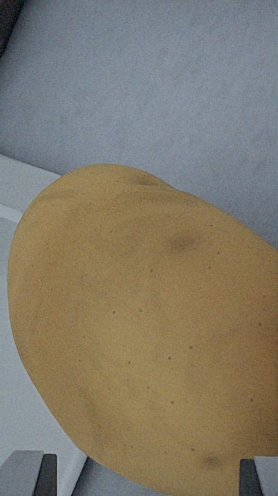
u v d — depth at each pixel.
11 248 0.261
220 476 0.211
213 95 0.314
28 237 0.253
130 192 0.243
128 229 0.225
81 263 0.229
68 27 0.412
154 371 0.209
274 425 0.208
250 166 0.287
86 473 0.300
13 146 0.416
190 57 0.331
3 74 0.449
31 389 0.324
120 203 0.239
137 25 0.367
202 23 0.333
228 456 0.208
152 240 0.217
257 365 0.206
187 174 0.310
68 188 0.255
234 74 0.309
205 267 0.209
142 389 0.211
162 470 0.218
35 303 0.241
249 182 0.285
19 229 0.260
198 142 0.311
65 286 0.230
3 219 0.381
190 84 0.326
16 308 0.250
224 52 0.317
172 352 0.207
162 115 0.333
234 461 0.208
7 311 0.355
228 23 0.321
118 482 0.287
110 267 0.219
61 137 0.385
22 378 0.331
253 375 0.206
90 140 0.366
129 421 0.217
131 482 0.282
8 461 0.153
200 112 0.316
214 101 0.312
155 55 0.350
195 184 0.305
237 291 0.208
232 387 0.205
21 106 0.423
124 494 0.283
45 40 0.426
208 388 0.205
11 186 0.385
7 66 0.448
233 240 0.216
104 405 0.222
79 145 0.371
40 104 0.409
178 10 0.348
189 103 0.323
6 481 0.145
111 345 0.215
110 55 0.376
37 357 0.241
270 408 0.207
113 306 0.215
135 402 0.213
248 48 0.307
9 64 0.447
